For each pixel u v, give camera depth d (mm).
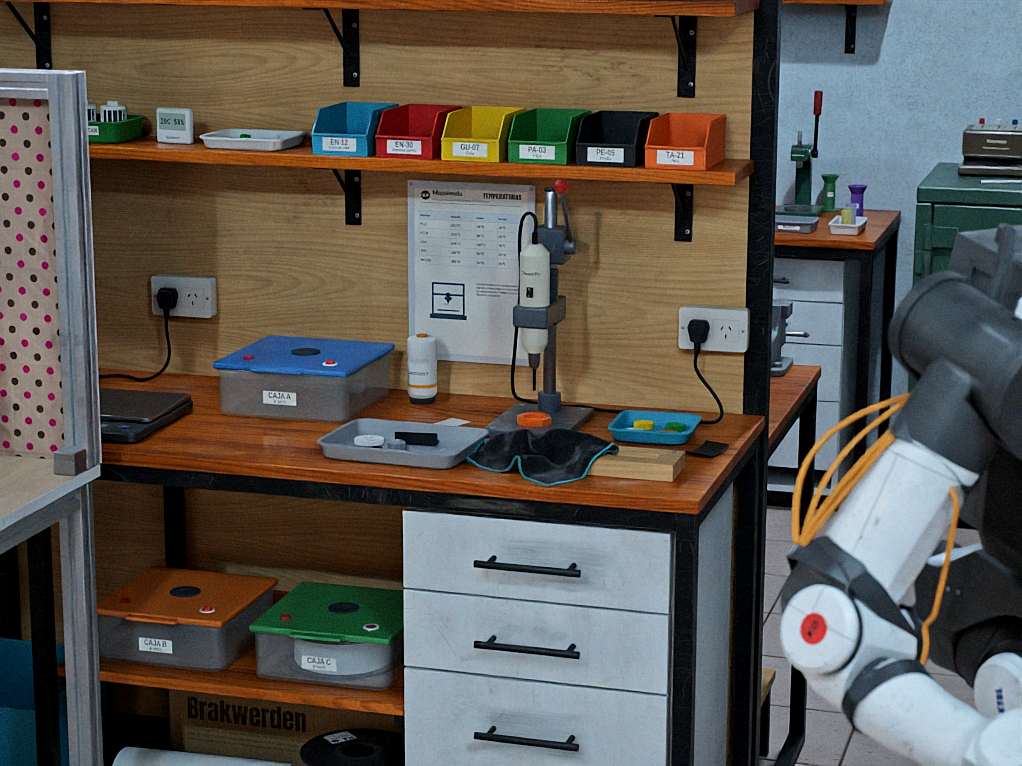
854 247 5841
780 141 6445
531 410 3686
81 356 3301
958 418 1881
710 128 3496
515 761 3402
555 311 3572
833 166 6416
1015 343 1857
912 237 6393
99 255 4022
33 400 3387
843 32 6323
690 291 3708
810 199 6315
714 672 3663
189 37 3876
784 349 6018
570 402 3803
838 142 6396
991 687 2154
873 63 6318
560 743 3327
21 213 3322
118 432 3510
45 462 3383
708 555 3541
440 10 3508
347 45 3784
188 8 3865
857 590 1903
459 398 3830
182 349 4014
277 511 4030
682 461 3362
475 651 3381
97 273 4032
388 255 3855
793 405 4008
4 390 3398
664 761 3328
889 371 6459
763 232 3647
